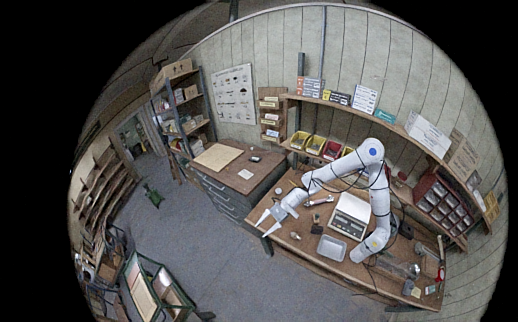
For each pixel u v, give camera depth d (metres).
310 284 1.501
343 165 0.484
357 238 0.852
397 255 0.795
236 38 0.424
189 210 2.055
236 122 1.212
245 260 1.651
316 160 0.910
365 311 1.251
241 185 1.008
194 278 1.441
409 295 0.577
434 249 0.779
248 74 0.723
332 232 0.914
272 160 1.186
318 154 0.841
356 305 1.314
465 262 0.395
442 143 0.303
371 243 0.585
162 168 2.869
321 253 0.830
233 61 0.646
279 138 1.070
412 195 0.694
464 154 0.213
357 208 0.927
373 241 0.567
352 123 0.737
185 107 1.371
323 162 0.891
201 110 1.300
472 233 0.395
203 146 1.600
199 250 1.676
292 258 1.493
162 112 0.932
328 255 0.822
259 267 1.609
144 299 0.595
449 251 0.707
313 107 0.790
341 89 0.593
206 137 1.722
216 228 1.889
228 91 0.924
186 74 0.670
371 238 0.578
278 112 0.934
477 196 0.222
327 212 1.005
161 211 2.022
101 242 0.651
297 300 1.391
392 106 0.491
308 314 1.290
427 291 0.562
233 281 1.486
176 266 1.492
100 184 1.072
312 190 0.627
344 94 0.490
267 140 1.146
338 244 0.857
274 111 0.942
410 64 0.197
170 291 1.147
